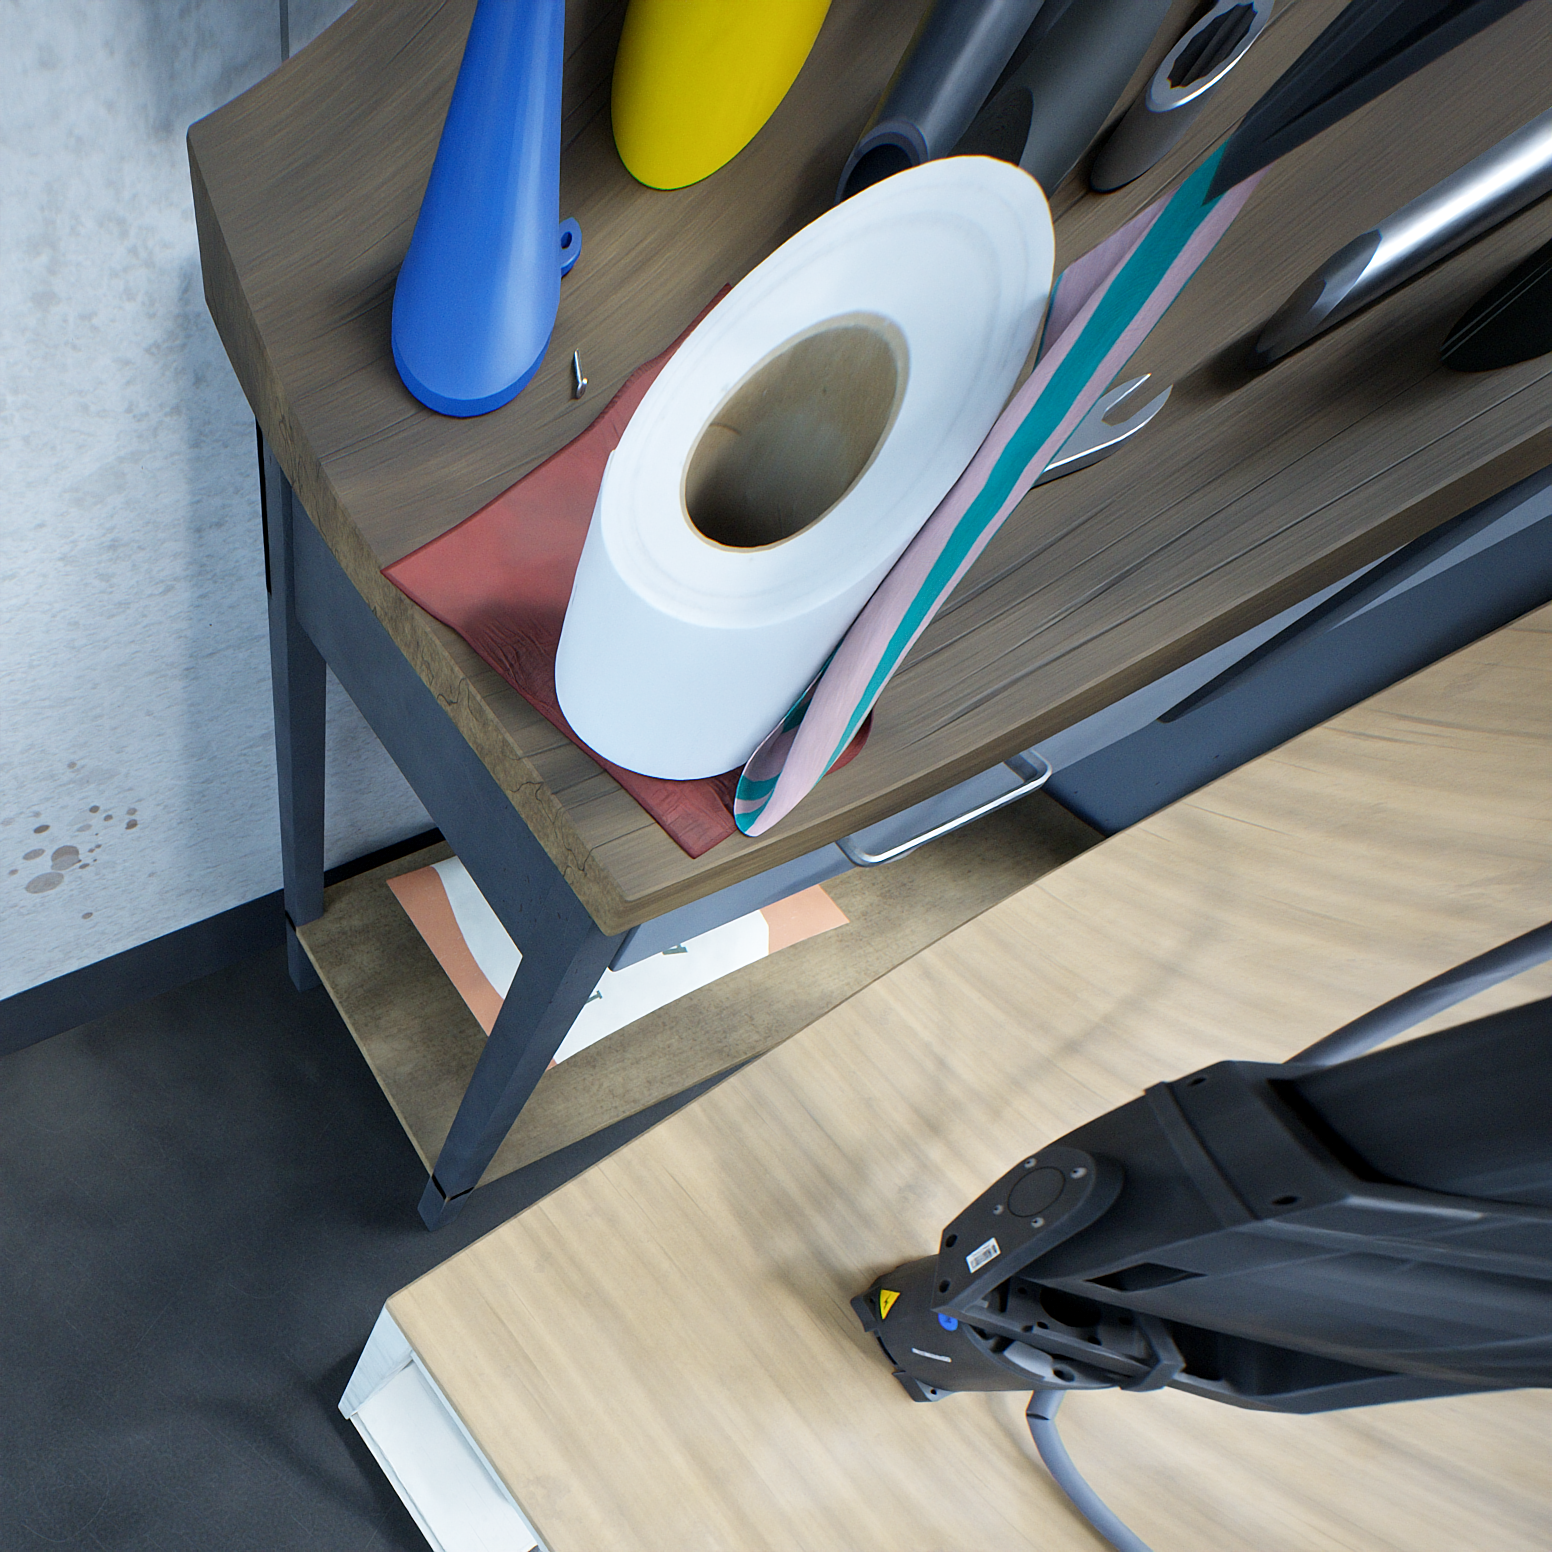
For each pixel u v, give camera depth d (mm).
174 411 740
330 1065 1444
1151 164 608
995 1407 365
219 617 899
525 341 601
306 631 803
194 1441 1242
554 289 612
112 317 696
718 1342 372
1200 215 387
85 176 664
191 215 691
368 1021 1252
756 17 618
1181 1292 268
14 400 699
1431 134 593
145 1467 1229
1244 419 565
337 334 626
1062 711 540
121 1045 1450
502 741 528
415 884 1242
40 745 940
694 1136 404
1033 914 447
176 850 1192
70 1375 1270
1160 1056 420
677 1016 1262
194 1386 1267
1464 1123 240
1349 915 440
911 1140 405
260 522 833
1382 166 592
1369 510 542
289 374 617
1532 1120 235
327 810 1263
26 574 779
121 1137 1395
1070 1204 273
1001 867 1357
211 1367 1276
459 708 558
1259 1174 250
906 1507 351
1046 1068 419
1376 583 707
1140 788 1353
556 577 566
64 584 799
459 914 1212
